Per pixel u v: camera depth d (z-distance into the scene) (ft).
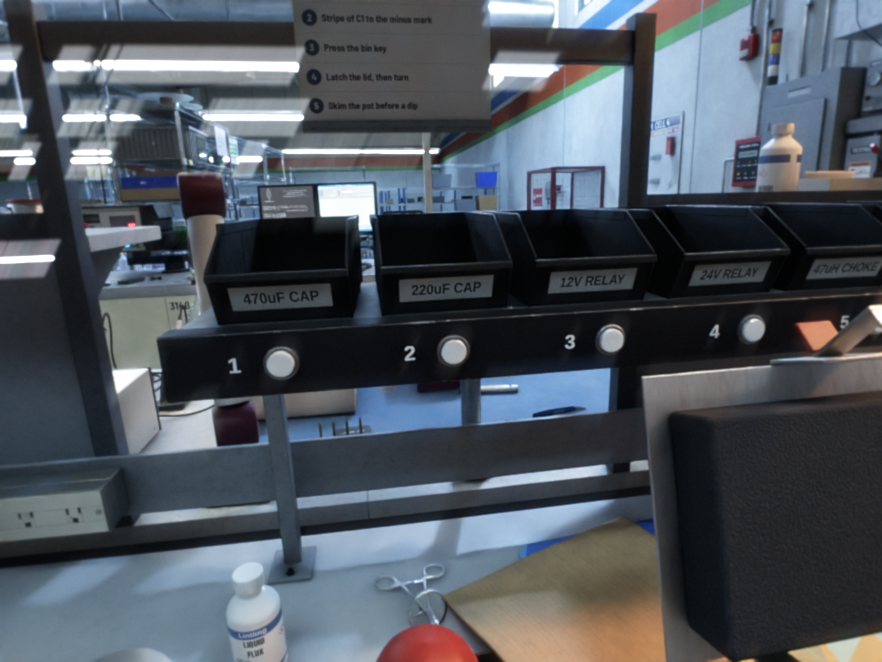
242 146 17.602
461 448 2.242
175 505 2.099
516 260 1.529
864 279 1.579
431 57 1.756
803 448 0.990
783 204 1.974
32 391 2.152
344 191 10.030
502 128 31.007
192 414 3.569
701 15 12.187
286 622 1.778
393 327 1.238
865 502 1.001
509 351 1.300
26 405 2.161
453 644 0.459
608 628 1.686
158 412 3.275
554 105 22.234
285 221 1.804
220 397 1.212
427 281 1.333
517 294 1.543
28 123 1.899
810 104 8.736
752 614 0.949
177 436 3.241
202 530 2.394
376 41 1.717
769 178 2.715
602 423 2.325
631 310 1.327
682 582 1.088
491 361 1.299
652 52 2.201
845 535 0.989
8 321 2.073
